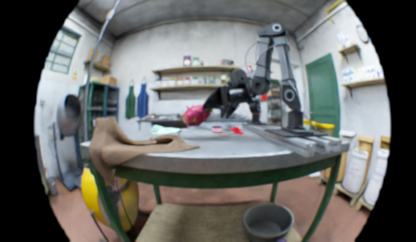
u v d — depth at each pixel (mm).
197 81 2302
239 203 1291
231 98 475
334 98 1560
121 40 2345
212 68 2321
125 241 342
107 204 330
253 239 539
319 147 248
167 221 750
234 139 508
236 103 520
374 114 493
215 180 331
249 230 535
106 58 2057
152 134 635
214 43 2429
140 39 2371
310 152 227
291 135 311
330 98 1678
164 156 285
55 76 560
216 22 2389
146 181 328
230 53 2449
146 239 517
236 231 676
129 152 281
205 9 2121
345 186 734
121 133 338
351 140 963
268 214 739
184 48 2424
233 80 532
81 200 681
